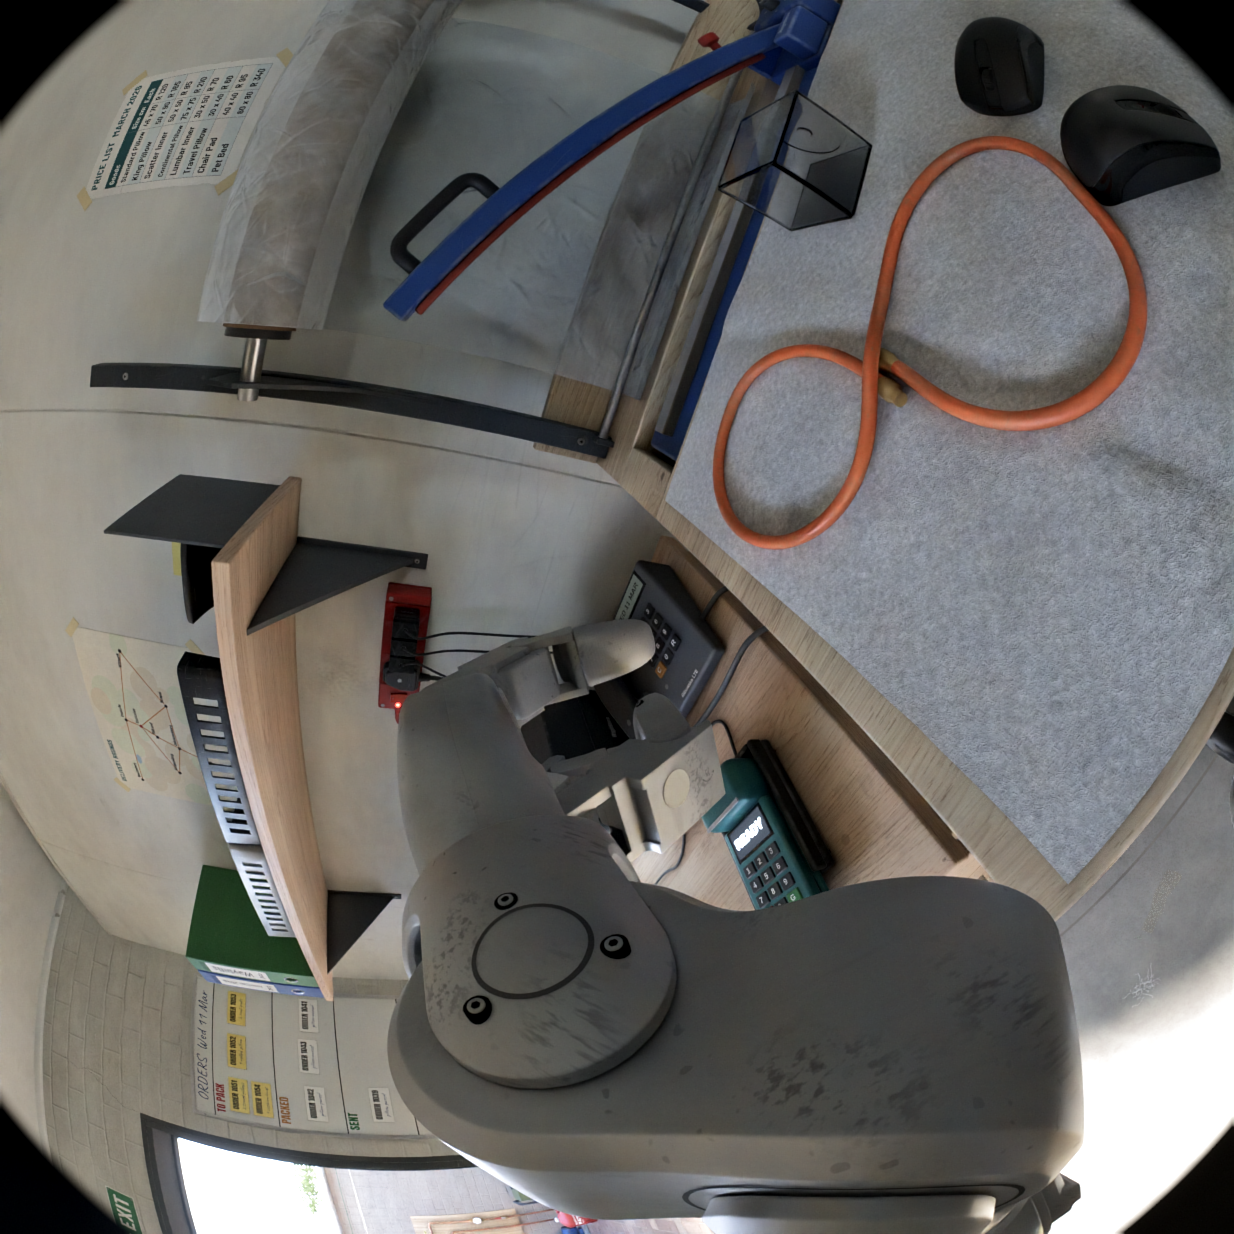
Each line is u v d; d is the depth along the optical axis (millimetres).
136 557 524
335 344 513
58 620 489
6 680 458
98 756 627
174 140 243
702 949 60
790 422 322
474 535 714
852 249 266
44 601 462
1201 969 266
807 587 298
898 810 343
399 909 1142
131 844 752
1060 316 142
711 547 407
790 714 475
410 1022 52
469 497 683
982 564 191
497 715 131
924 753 212
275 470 563
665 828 135
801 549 306
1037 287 150
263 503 479
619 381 595
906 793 349
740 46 277
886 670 236
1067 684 148
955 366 203
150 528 353
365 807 915
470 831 97
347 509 629
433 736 121
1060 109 92
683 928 65
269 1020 1009
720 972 54
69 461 403
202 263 377
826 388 289
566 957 54
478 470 667
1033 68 85
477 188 331
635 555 819
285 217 286
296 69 193
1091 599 141
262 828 515
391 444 607
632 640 202
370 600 708
